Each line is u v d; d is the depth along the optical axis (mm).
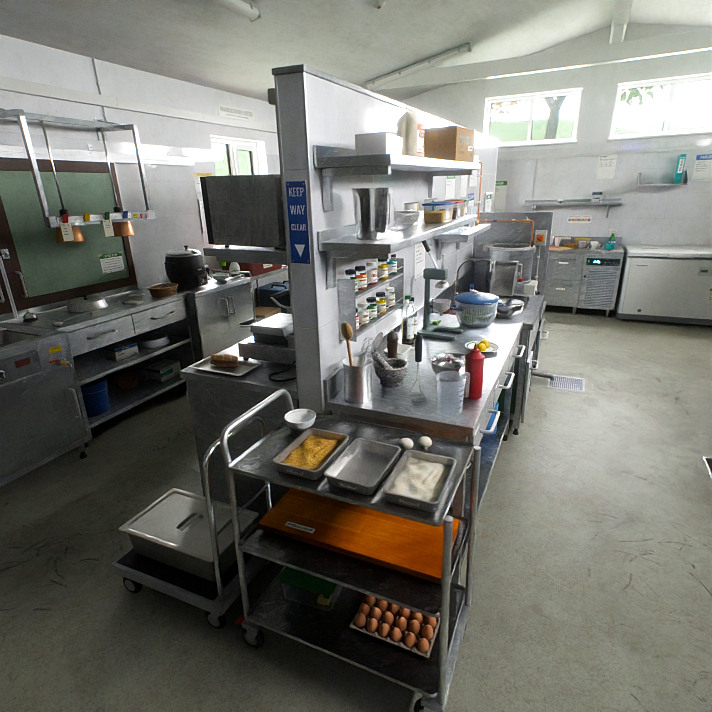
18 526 2691
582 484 2911
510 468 3083
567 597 2140
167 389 4069
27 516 2769
